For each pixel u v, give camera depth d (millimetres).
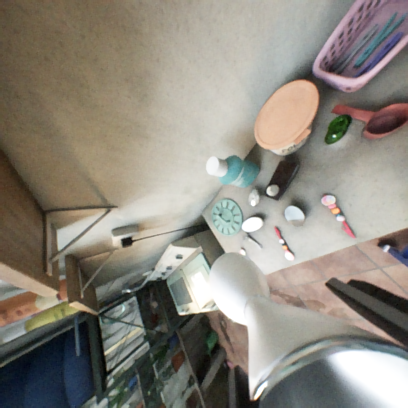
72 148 198
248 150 463
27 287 180
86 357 1028
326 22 247
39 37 120
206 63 201
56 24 120
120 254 603
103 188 281
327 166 312
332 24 256
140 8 135
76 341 973
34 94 143
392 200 252
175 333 1796
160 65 176
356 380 63
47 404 849
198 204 612
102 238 427
